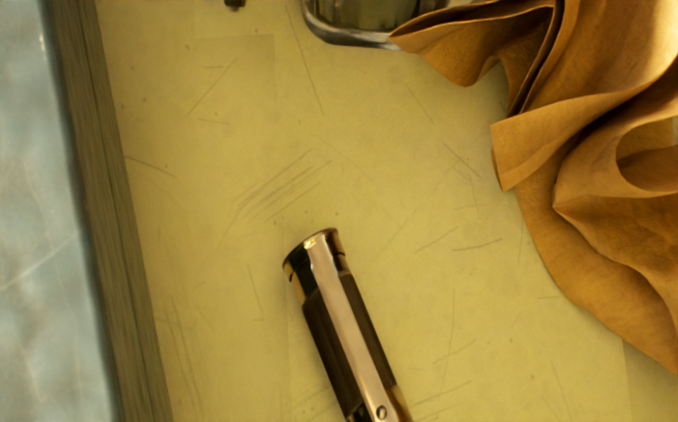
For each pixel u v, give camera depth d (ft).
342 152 1.262
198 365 1.192
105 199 0.857
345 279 1.160
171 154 1.254
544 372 1.203
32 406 0.658
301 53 1.293
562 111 1.068
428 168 1.261
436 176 1.258
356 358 1.129
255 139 1.263
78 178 0.701
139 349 0.889
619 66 1.167
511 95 1.210
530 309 1.221
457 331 1.212
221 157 1.255
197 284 1.215
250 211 1.240
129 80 1.276
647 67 1.079
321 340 1.151
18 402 0.658
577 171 1.106
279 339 1.203
